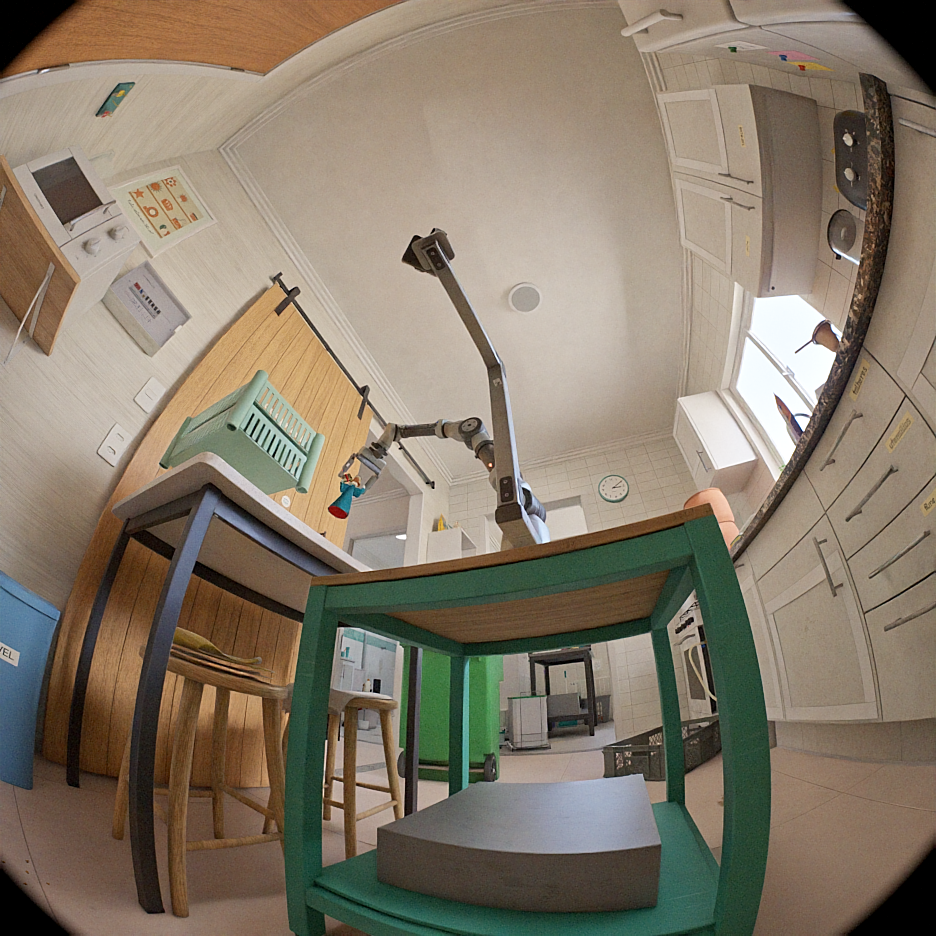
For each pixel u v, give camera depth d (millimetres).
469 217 1607
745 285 864
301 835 237
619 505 2737
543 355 2374
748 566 997
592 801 362
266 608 1002
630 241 1631
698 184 818
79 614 451
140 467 742
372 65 841
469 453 3259
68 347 531
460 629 694
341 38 555
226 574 865
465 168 1370
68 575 481
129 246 486
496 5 524
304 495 1463
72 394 559
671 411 2740
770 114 303
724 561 273
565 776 1187
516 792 469
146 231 749
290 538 622
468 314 602
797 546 664
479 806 399
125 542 587
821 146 292
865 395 339
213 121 718
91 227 355
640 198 1398
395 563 5463
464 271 1886
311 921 139
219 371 1097
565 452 3203
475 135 1211
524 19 608
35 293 313
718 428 1749
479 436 905
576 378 2526
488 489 3368
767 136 373
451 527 3130
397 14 487
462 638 787
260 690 418
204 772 577
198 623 808
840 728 346
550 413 2831
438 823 321
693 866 159
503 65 862
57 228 261
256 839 268
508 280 1926
